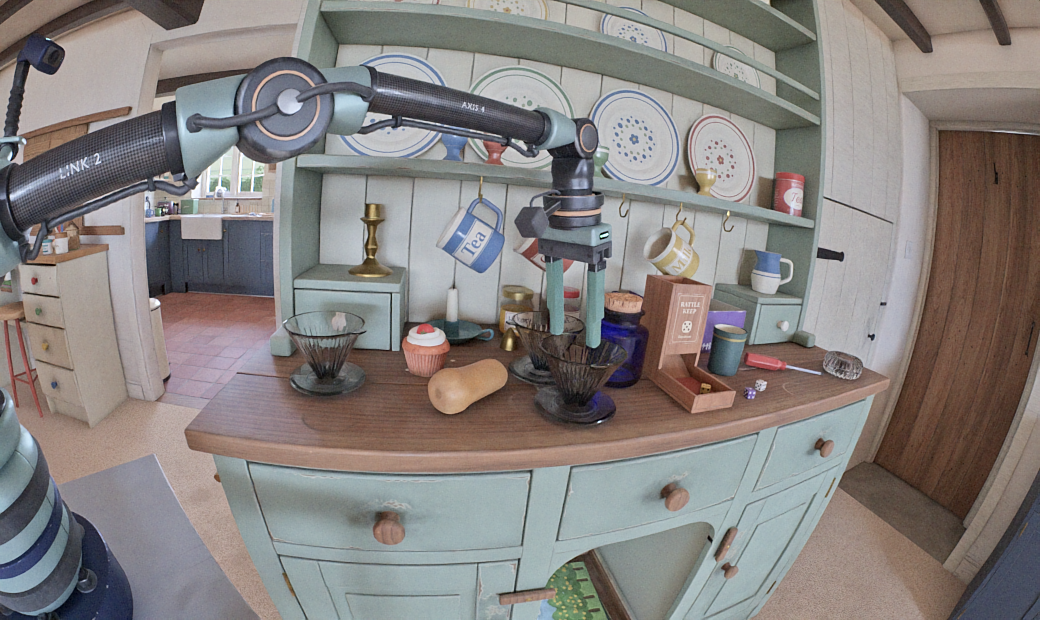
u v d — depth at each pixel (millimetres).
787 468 597
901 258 1255
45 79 902
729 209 760
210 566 216
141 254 1457
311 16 505
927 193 1263
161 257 3235
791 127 879
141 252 1456
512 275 860
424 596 472
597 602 837
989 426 821
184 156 156
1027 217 680
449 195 795
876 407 1445
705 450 515
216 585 200
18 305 877
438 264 819
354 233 766
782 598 844
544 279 878
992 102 673
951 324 1161
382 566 438
